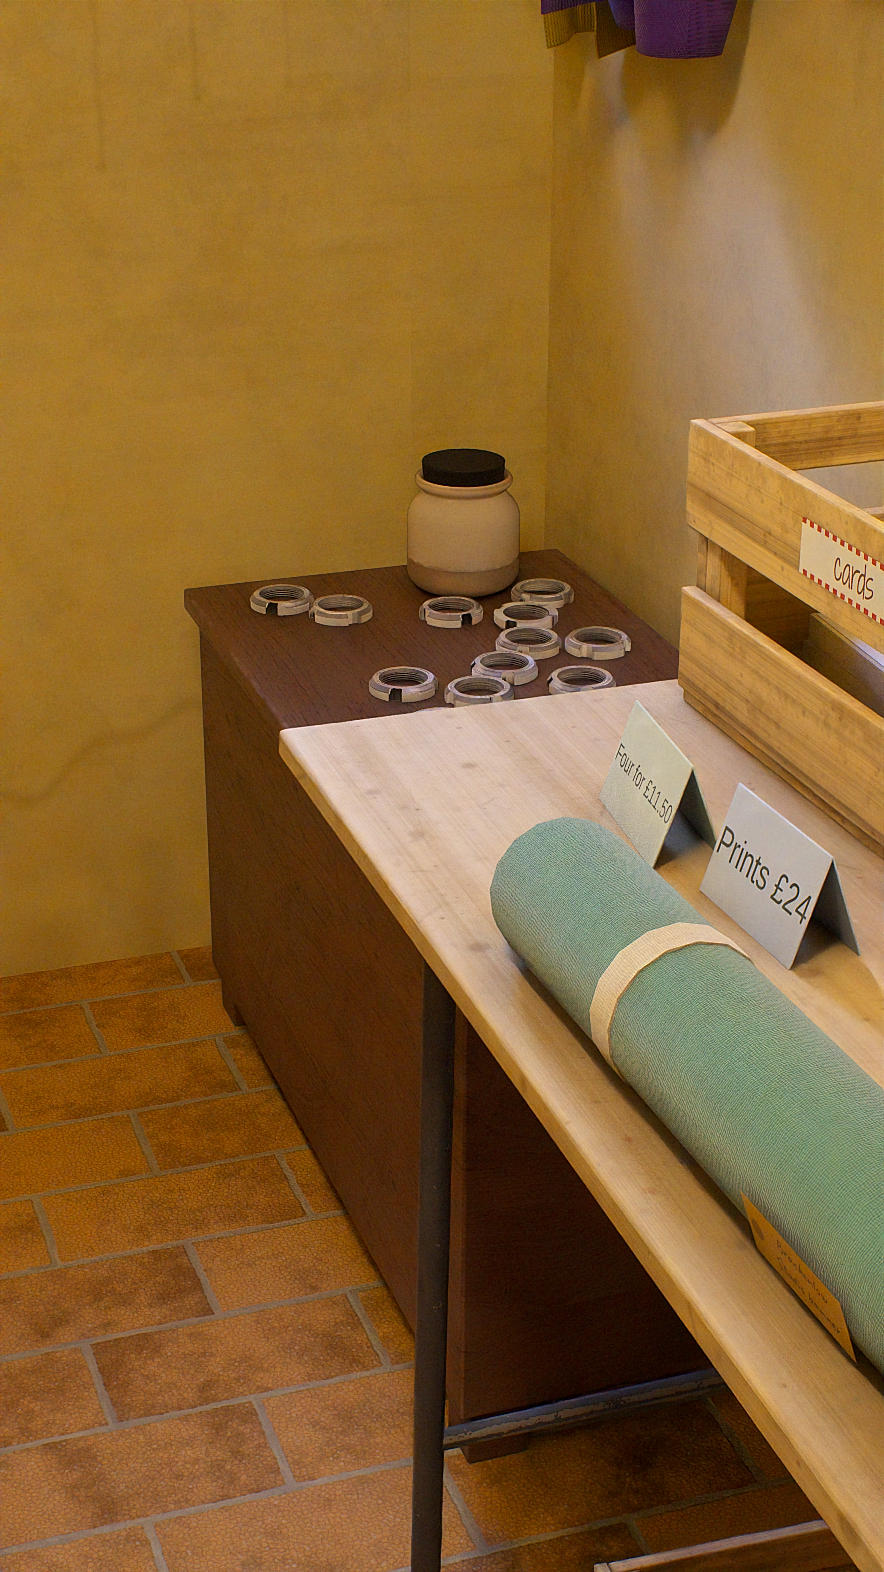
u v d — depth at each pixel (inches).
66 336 93.69
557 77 95.70
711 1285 36.16
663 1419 77.33
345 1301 82.89
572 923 41.86
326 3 92.01
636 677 85.95
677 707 56.54
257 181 93.79
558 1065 41.89
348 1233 86.52
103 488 96.54
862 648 53.75
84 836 102.17
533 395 101.08
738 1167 36.24
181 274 94.23
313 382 97.71
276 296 95.82
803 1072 36.44
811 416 54.75
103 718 100.37
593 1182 39.23
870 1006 43.81
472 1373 73.62
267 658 87.43
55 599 97.68
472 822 50.79
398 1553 71.72
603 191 92.87
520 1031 42.94
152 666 100.19
